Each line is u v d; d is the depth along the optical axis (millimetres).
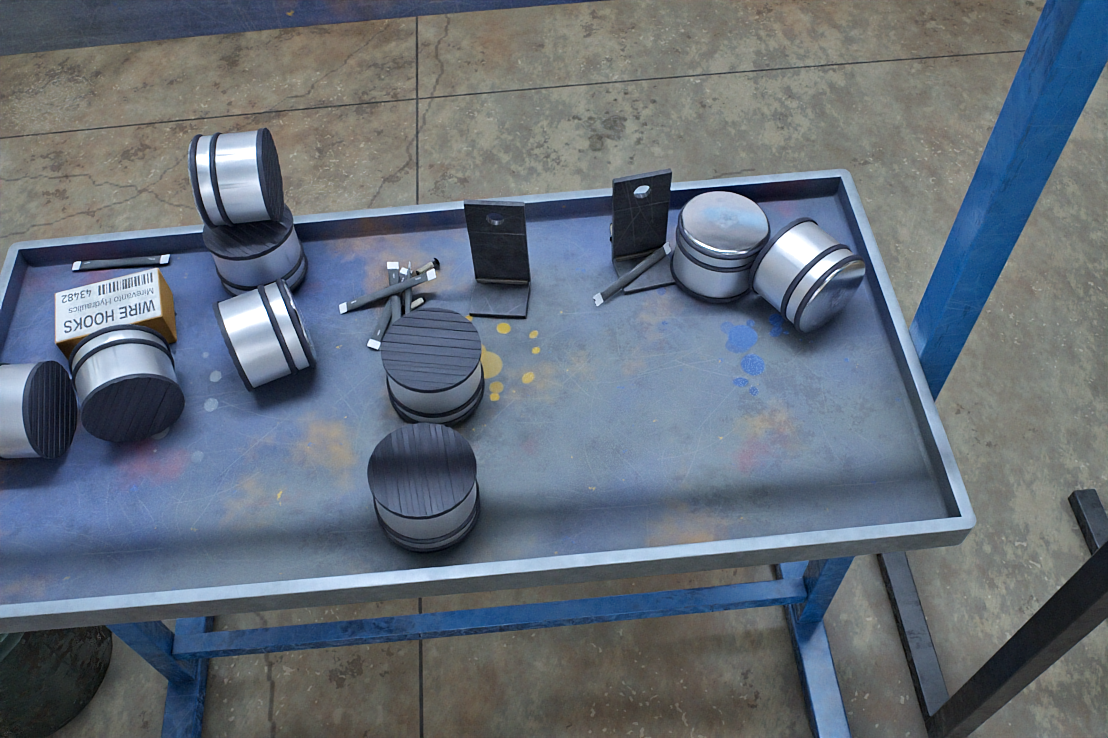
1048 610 1077
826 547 855
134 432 953
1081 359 1859
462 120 2307
